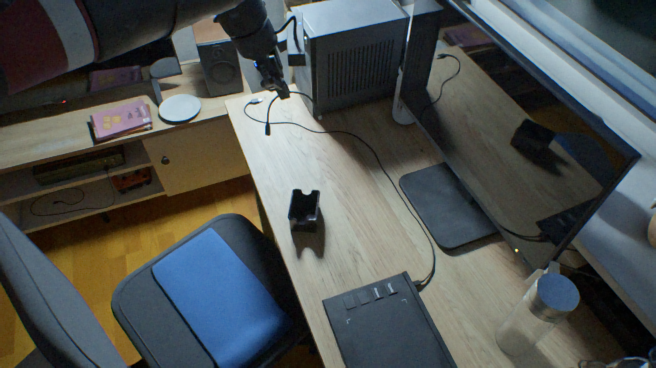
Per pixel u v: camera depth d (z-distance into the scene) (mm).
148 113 1550
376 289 875
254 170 1089
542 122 657
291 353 1519
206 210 1907
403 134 1178
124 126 1506
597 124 574
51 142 1491
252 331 1076
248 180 2019
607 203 883
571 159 625
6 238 685
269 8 1810
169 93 1666
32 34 348
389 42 1117
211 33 1516
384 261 929
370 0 1130
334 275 906
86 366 606
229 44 1506
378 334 818
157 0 415
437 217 989
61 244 1788
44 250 1769
